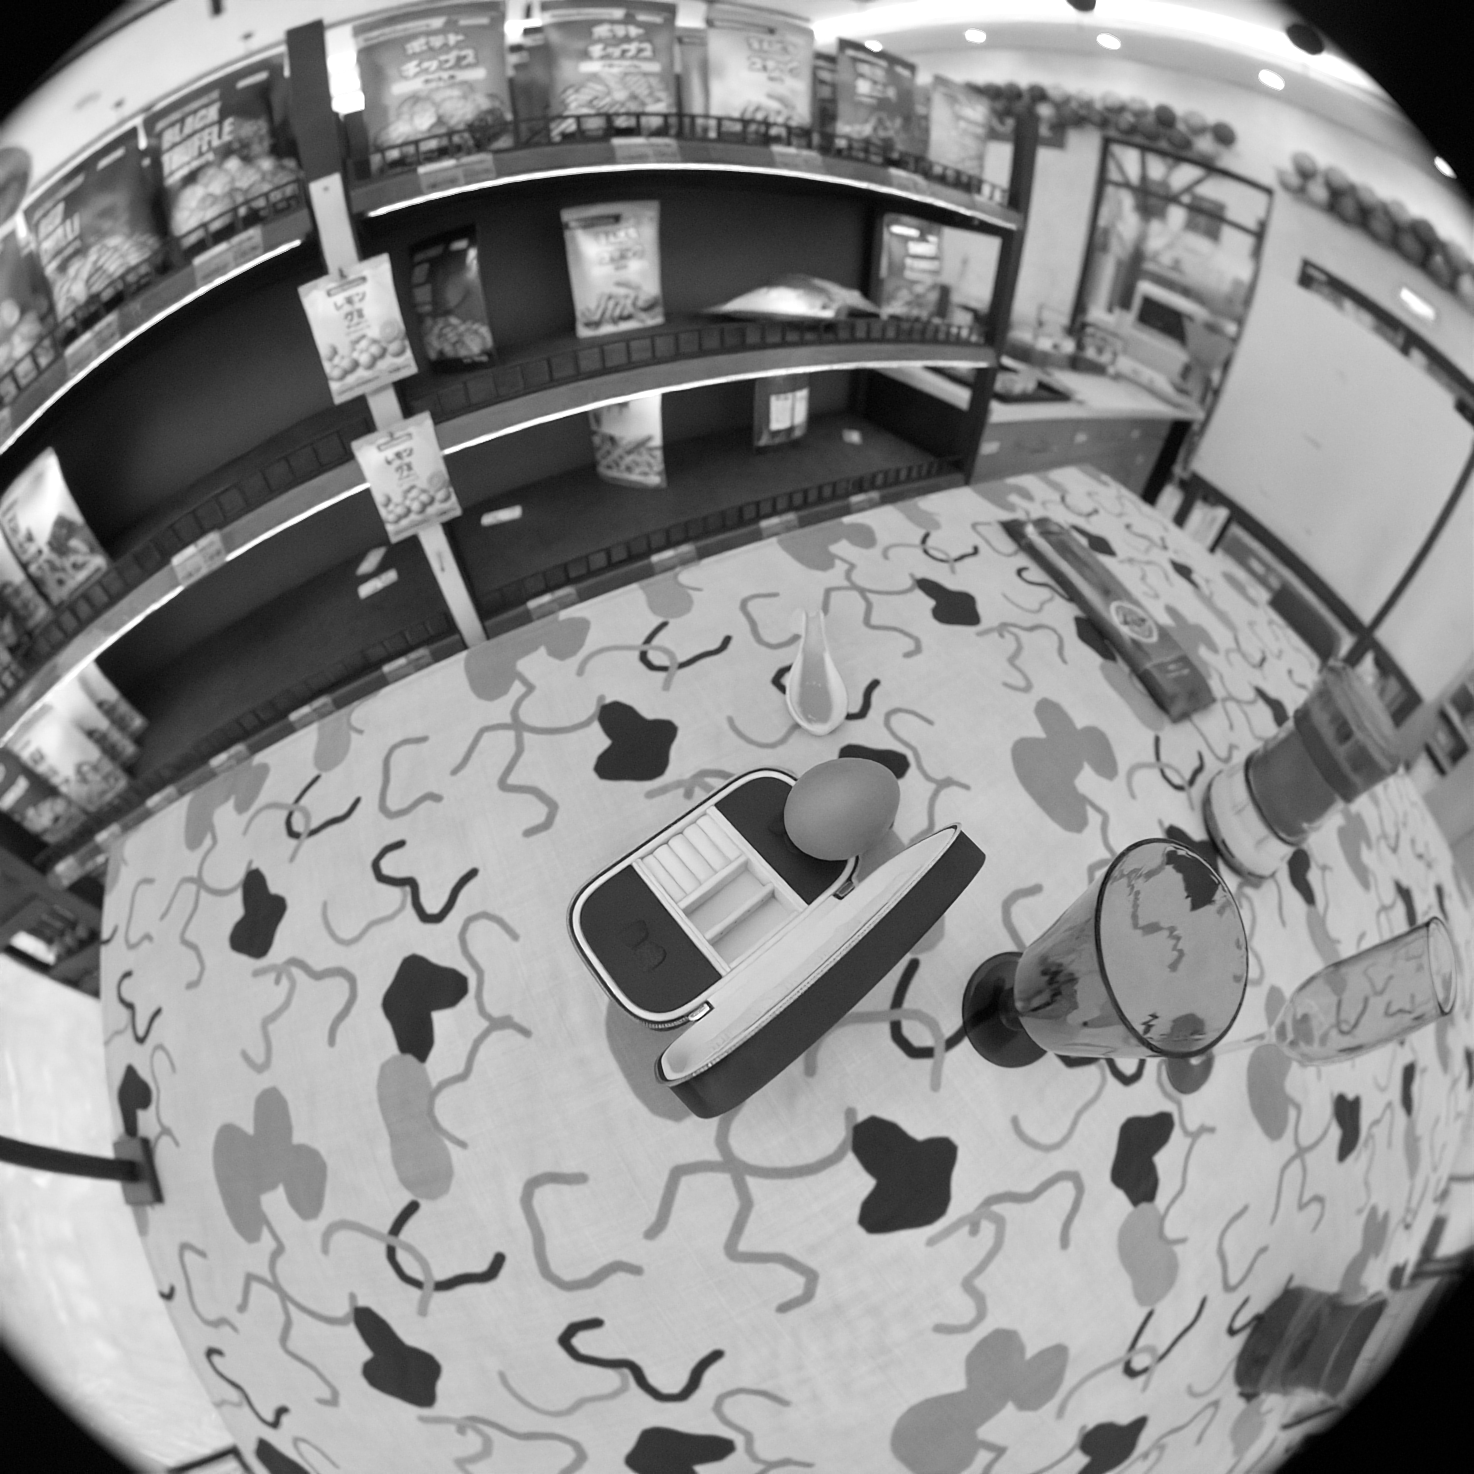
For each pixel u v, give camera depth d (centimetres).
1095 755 38.5
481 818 36.8
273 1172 19.5
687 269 71.8
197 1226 14.5
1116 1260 15.1
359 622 68.7
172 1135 18.6
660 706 42.6
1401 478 34.7
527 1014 28.6
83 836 45.1
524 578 66.5
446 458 78.8
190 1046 23.7
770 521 79.5
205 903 31.2
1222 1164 16.7
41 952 85.3
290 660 64.9
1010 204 47.7
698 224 65.2
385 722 42.5
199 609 67.2
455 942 31.2
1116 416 103.7
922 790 37.4
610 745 40.5
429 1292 16.7
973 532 58.7
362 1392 9.9
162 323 28.3
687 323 68.3
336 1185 20.1
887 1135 23.6
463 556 76.8
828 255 78.4
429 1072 25.8
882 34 159.2
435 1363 13.2
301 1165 20.4
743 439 99.5
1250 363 60.6
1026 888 32.2
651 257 59.3
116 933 27.9
